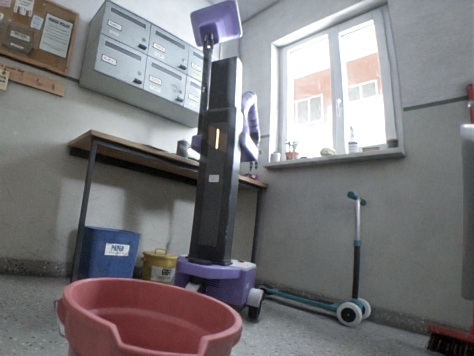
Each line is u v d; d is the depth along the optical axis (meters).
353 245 1.277
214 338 0.315
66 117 1.631
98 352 0.331
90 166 1.338
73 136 1.650
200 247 1.206
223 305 0.469
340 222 1.501
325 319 1.254
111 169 1.766
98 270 1.400
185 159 1.597
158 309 0.576
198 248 1.211
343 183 1.521
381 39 1.448
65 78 1.633
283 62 2.149
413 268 1.118
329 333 1.044
